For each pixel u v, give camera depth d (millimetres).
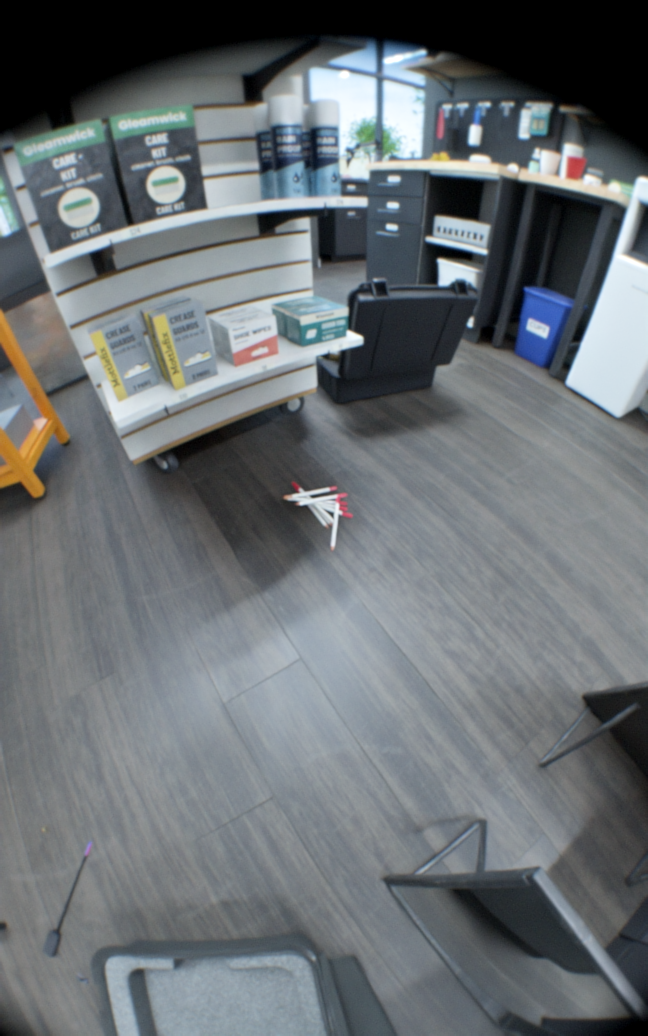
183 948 386
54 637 752
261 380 927
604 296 930
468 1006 337
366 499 941
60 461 1161
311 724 635
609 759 543
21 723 634
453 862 485
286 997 357
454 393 1262
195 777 586
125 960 343
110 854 502
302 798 563
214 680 688
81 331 571
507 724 608
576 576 779
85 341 591
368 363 1016
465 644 704
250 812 552
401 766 584
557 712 609
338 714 643
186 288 624
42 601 811
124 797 562
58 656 724
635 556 804
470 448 1058
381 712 640
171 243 531
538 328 1327
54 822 526
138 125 235
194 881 484
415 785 564
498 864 473
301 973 345
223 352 656
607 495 937
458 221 1172
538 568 797
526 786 541
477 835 506
